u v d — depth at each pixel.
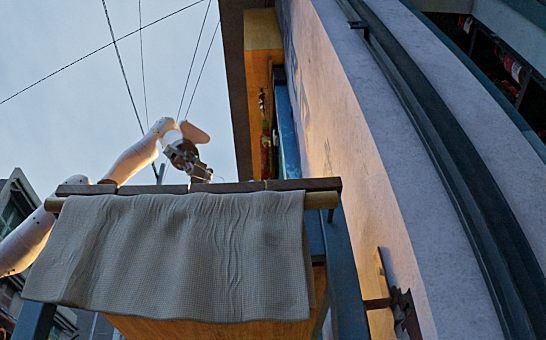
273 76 1.914
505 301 0.251
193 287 0.343
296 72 1.384
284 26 1.794
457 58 0.627
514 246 0.293
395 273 0.375
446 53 0.644
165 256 0.390
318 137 0.943
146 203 0.449
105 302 0.341
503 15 1.294
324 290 0.512
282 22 1.905
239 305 0.337
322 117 0.865
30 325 0.371
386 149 0.447
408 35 0.715
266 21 2.276
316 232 0.471
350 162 0.600
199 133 0.891
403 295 0.349
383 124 0.488
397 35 0.716
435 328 0.260
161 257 0.389
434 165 0.410
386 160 0.432
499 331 0.240
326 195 0.438
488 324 0.249
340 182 0.512
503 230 0.311
